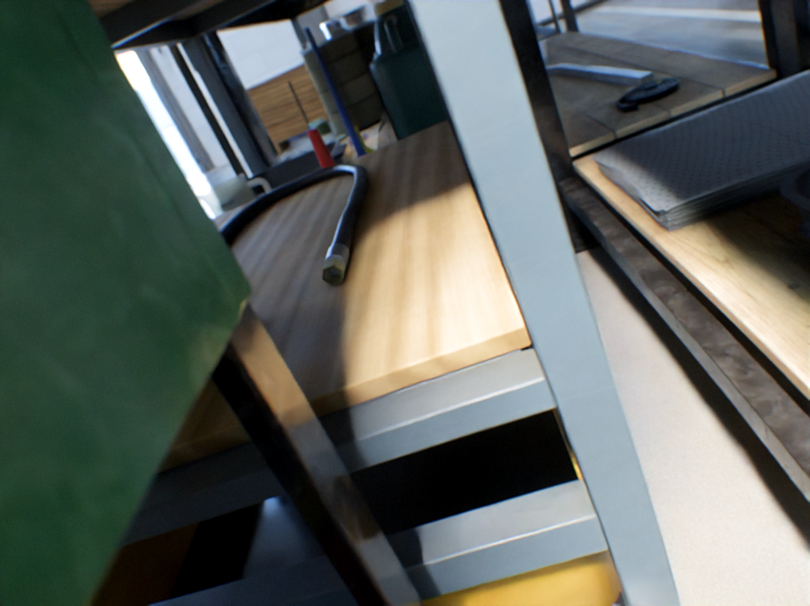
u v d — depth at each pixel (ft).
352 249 2.404
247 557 2.777
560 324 1.245
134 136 0.832
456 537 1.588
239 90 6.568
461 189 2.513
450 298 1.673
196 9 5.242
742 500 2.385
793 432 1.842
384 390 1.484
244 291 0.988
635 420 2.991
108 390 0.603
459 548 1.554
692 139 3.641
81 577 0.491
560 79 7.399
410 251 2.122
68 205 0.644
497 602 1.883
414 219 2.420
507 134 1.076
